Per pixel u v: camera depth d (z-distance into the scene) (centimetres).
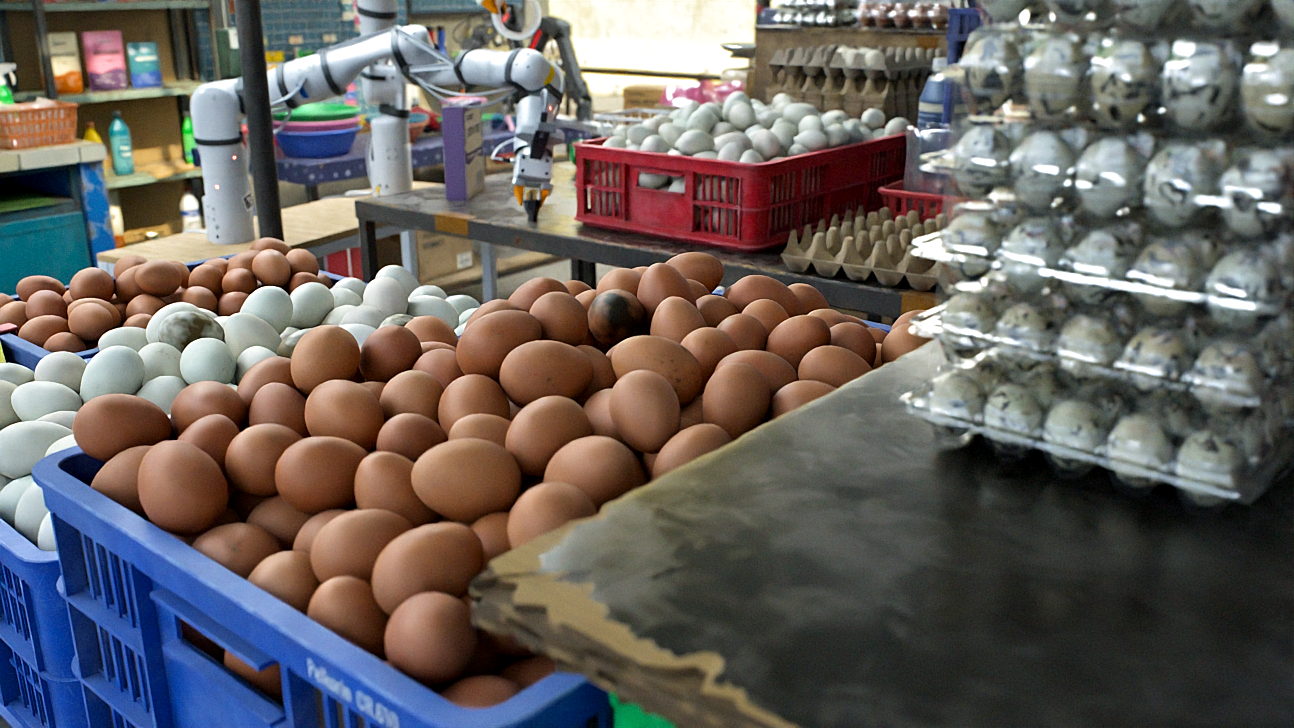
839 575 43.9
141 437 70.3
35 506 81.0
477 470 59.5
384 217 233.7
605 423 69.3
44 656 79.7
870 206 218.8
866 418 59.5
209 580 56.3
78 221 394.1
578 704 49.0
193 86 508.8
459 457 59.6
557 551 45.8
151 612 63.9
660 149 199.5
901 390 63.6
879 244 172.1
